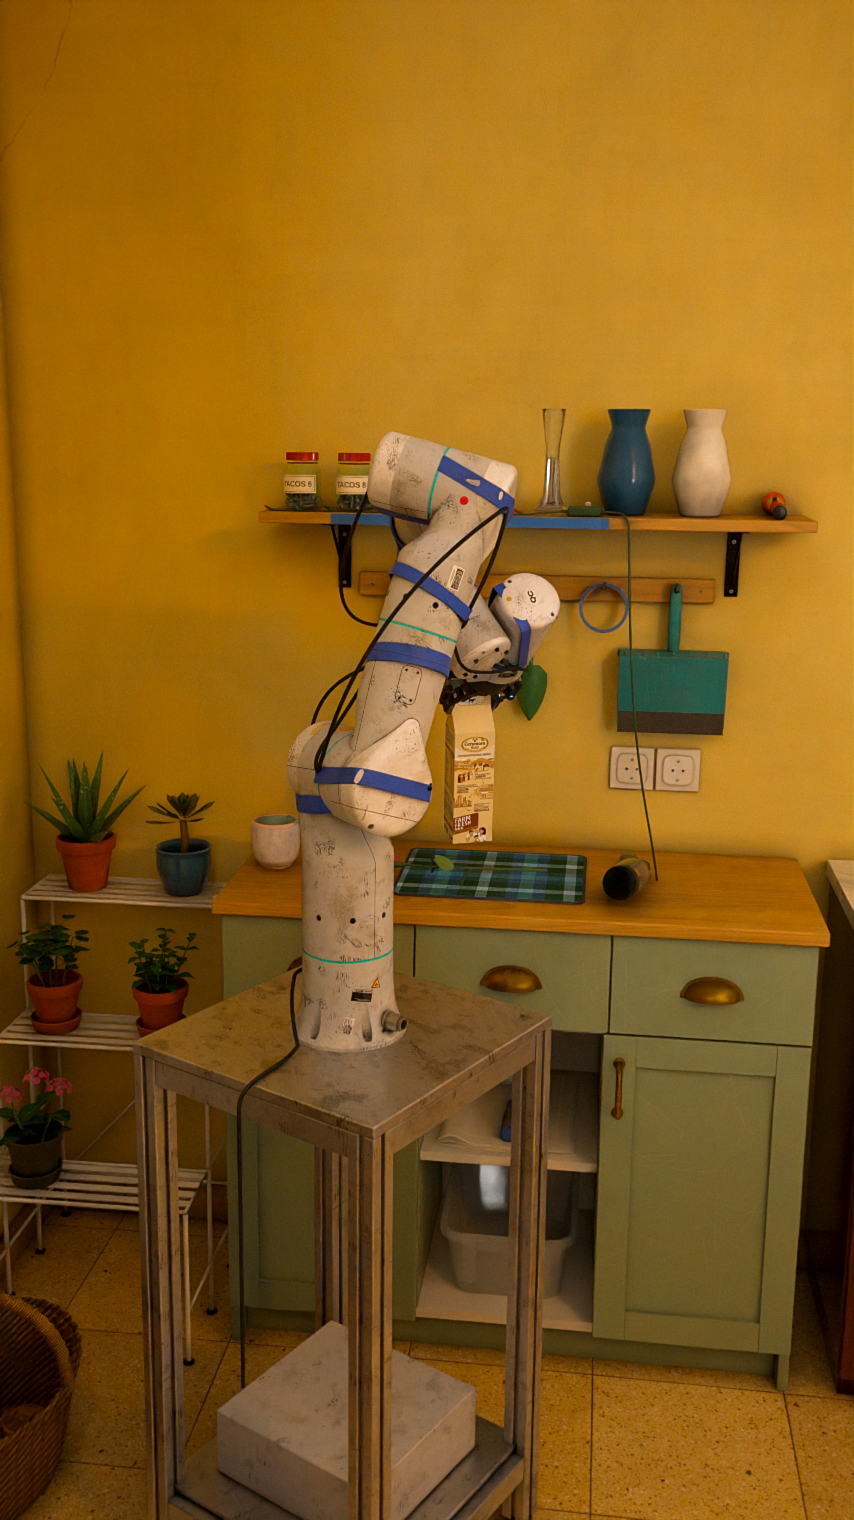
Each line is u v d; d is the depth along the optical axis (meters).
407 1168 2.492
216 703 2.784
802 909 2.403
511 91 2.473
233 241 2.586
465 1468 2.110
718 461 2.433
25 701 2.831
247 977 2.449
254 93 2.526
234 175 2.561
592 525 2.430
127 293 2.630
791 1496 2.274
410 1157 2.486
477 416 2.600
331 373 2.616
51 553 2.758
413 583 1.779
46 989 2.634
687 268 2.500
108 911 2.912
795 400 2.526
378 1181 1.716
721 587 2.614
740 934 2.307
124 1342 2.627
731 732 2.671
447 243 2.541
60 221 2.617
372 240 2.555
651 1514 2.231
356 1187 1.726
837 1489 2.291
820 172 2.440
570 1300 2.600
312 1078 1.819
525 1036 1.967
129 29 2.529
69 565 2.759
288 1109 1.775
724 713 2.608
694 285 2.505
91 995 2.959
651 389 2.552
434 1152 2.514
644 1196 2.456
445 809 2.566
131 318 2.639
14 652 2.769
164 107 2.550
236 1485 2.073
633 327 2.533
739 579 2.607
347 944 1.880
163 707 2.800
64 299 2.647
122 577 2.751
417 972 2.408
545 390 2.575
